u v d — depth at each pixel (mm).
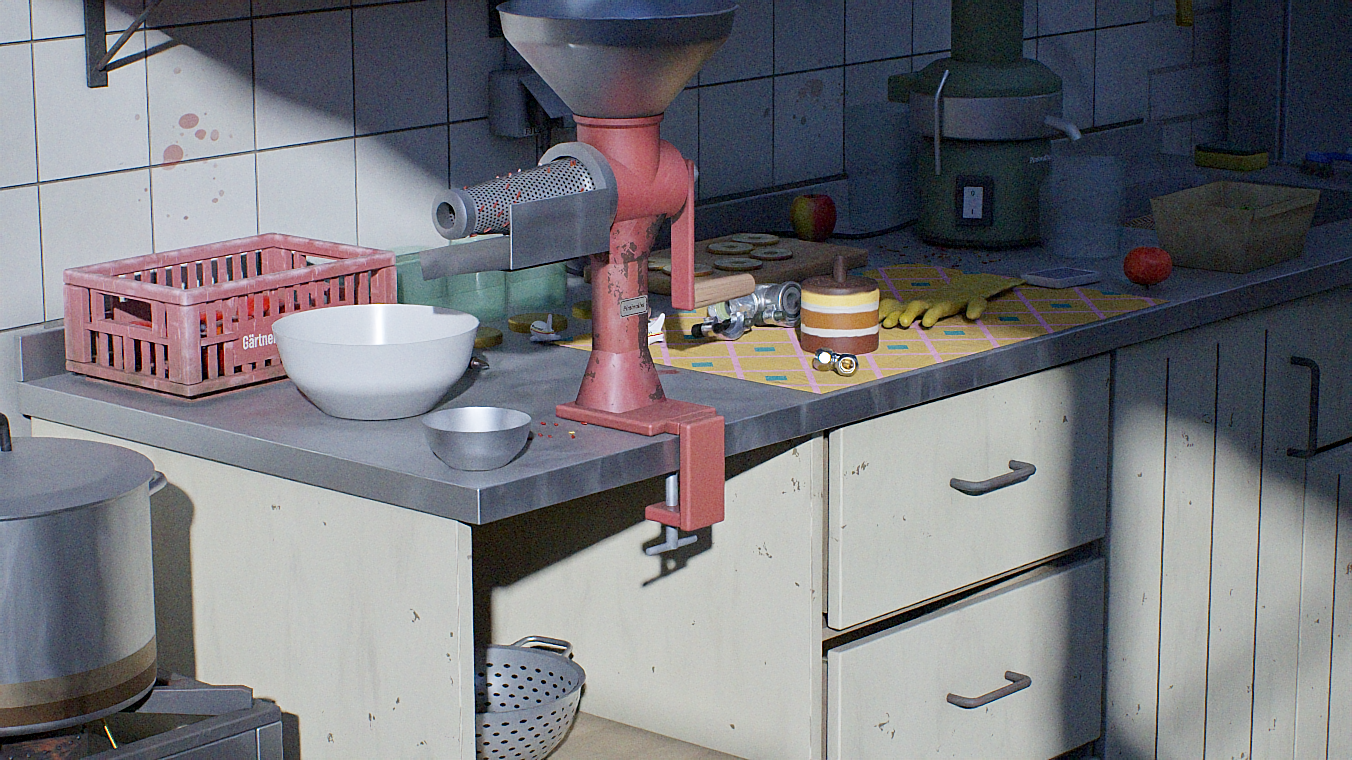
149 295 3244
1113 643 3785
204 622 3222
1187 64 5037
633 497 3515
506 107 3841
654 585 3515
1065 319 3647
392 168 3755
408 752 3043
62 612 2796
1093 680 3763
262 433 3118
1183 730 3935
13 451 2927
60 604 2794
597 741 3521
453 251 3013
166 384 3250
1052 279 3823
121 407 3240
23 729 2800
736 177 4228
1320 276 3990
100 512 2810
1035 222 4097
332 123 3673
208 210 3552
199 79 3516
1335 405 4146
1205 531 3907
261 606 3156
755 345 3512
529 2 3164
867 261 3991
